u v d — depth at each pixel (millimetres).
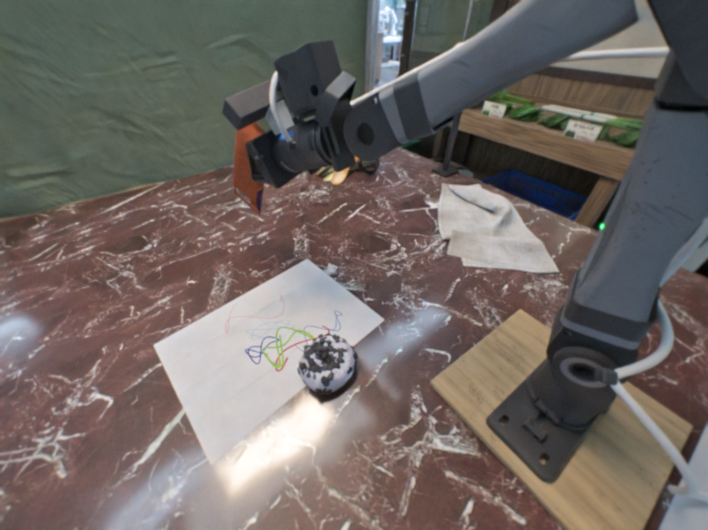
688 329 465
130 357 432
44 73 635
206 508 301
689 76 153
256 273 569
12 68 605
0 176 675
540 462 320
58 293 532
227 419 366
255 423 362
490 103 1467
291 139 377
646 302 229
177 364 423
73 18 615
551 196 1797
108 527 290
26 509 301
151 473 324
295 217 723
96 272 574
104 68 679
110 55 672
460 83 227
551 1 176
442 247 629
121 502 305
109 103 718
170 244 642
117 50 675
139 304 511
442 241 645
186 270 577
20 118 650
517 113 1495
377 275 563
